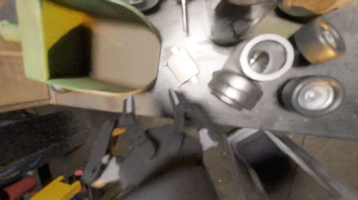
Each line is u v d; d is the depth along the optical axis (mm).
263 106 206
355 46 163
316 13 145
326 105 152
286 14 175
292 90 156
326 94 152
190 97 236
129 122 130
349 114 179
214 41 205
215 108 228
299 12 154
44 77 188
